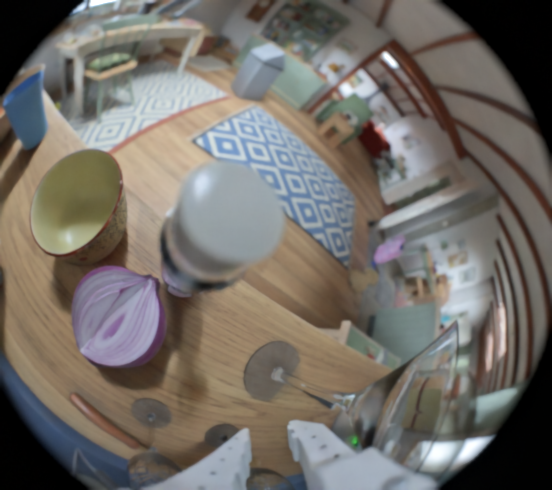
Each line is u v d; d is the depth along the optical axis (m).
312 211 1.720
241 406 0.132
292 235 1.477
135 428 0.068
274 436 0.131
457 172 1.804
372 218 2.658
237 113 1.624
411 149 3.264
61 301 0.076
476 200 1.200
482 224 1.272
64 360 0.057
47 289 0.068
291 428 0.053
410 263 2.801
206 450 0.089
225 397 0.129
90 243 0.069
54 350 0.053
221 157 1.318
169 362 0.118
